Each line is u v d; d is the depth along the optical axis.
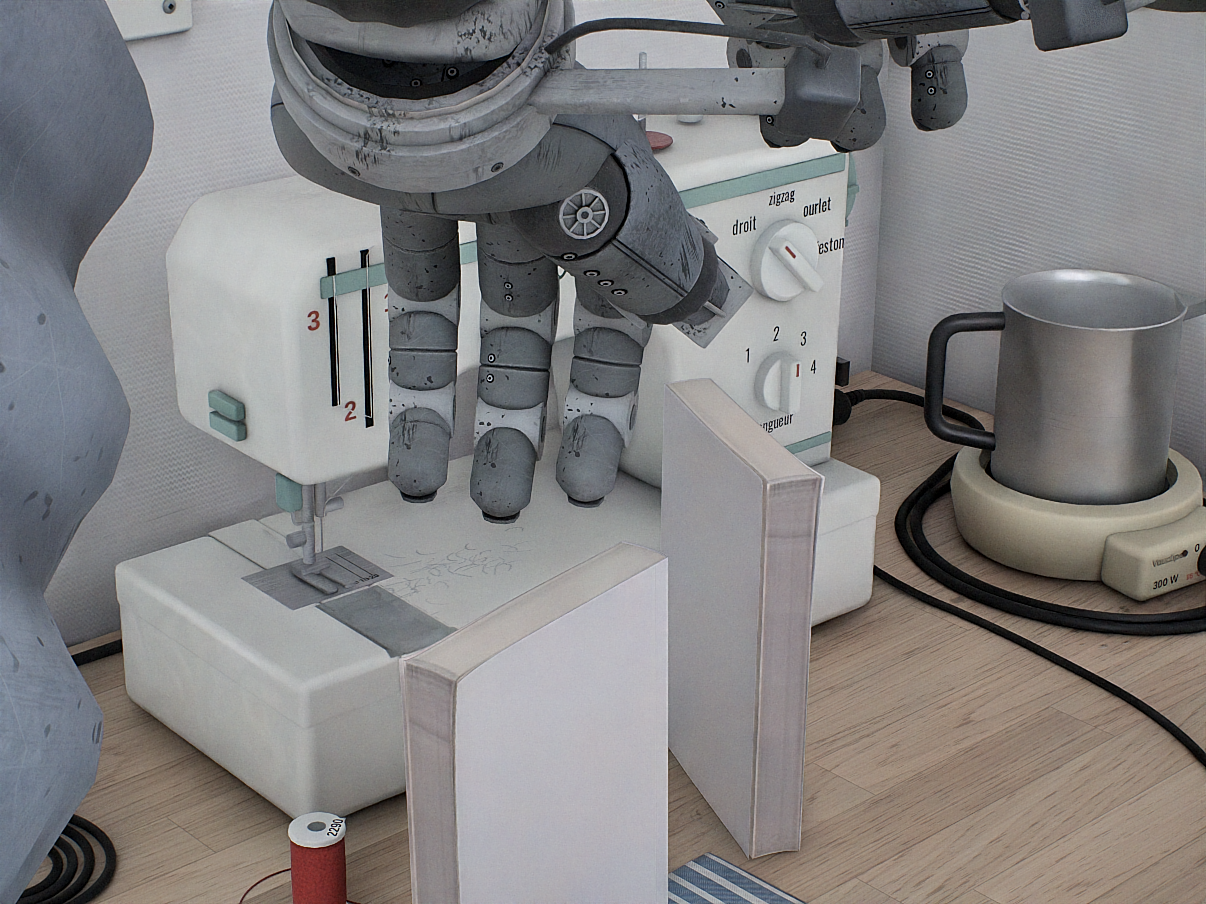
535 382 0.932
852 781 1.182
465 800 0.902
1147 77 1.493
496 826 0.922
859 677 1.281
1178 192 1.498
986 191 1.612
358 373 1.096
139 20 1.224
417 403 0.923
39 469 0.166
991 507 1.389
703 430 1.106
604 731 0.964
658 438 1.264
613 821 0.985
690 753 1.175
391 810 1.152
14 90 0.163
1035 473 1.387
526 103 0.689
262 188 1.143
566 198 0.762
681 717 1.183
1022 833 1.139
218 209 1.119
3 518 0.164
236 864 1.107
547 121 0.711
